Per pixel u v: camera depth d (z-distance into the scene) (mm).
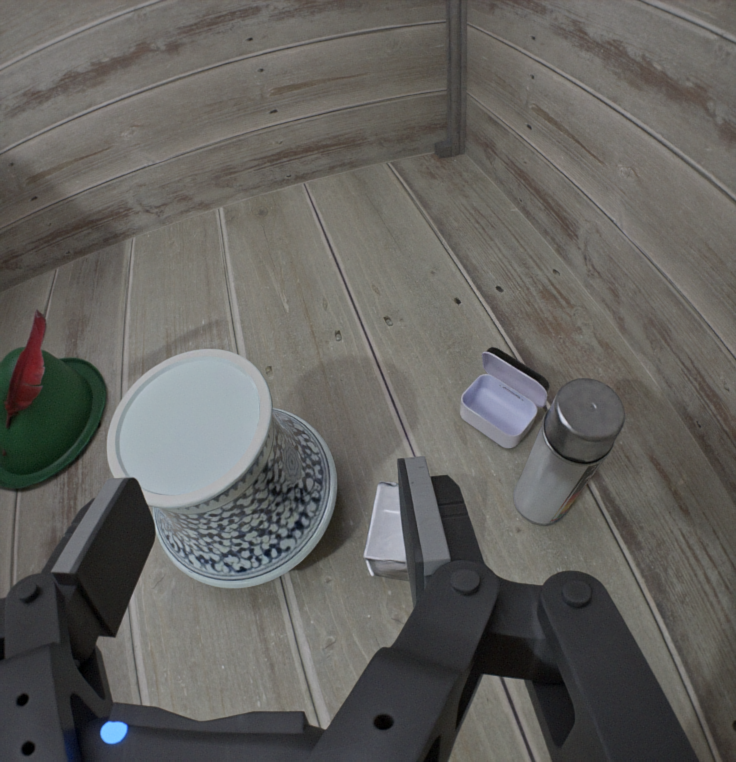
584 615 68
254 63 707
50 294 837
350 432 597
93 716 65
